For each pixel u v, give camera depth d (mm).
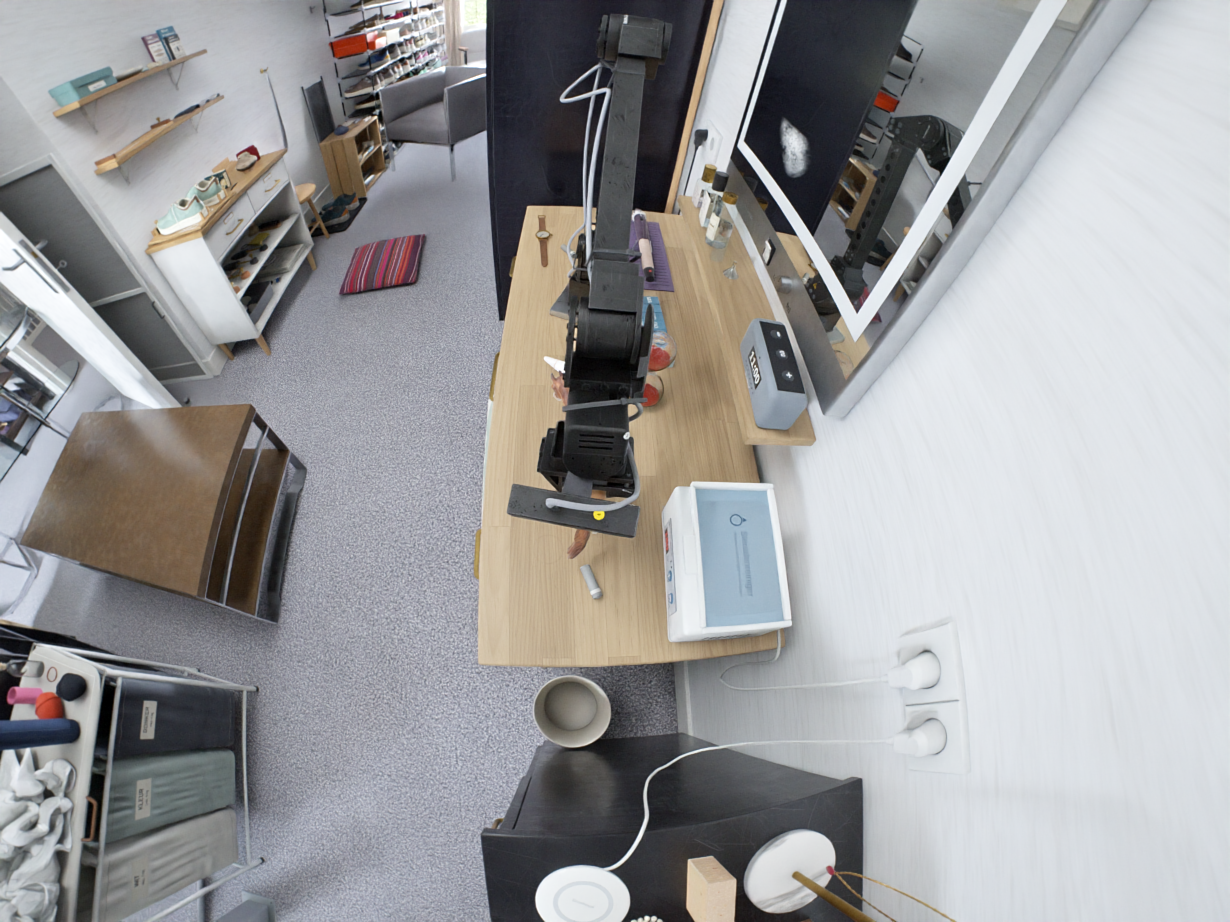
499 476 676
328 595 1196
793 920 269
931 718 302
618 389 407
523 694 1164
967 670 274
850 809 342
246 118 1184
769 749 629
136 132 649
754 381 568
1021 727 197
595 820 383
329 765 925
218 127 1033
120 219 717
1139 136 95
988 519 279
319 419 1491
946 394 332
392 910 714
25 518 903
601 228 375
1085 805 121
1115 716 125
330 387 1567
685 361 834
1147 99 83
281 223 1531
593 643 576
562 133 1035
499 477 675
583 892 278
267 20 988
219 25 762
